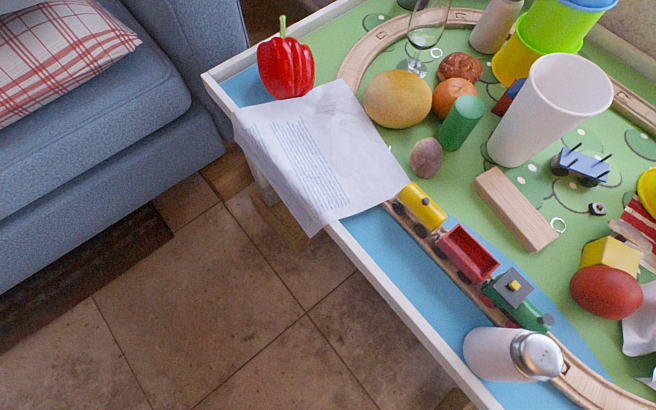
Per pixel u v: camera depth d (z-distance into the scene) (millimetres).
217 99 514
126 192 710
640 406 360
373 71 550
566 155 462
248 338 922
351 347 918
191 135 711
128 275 983
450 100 472
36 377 874
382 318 950
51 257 707
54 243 683
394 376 892
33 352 897
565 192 469
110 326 927
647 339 378
